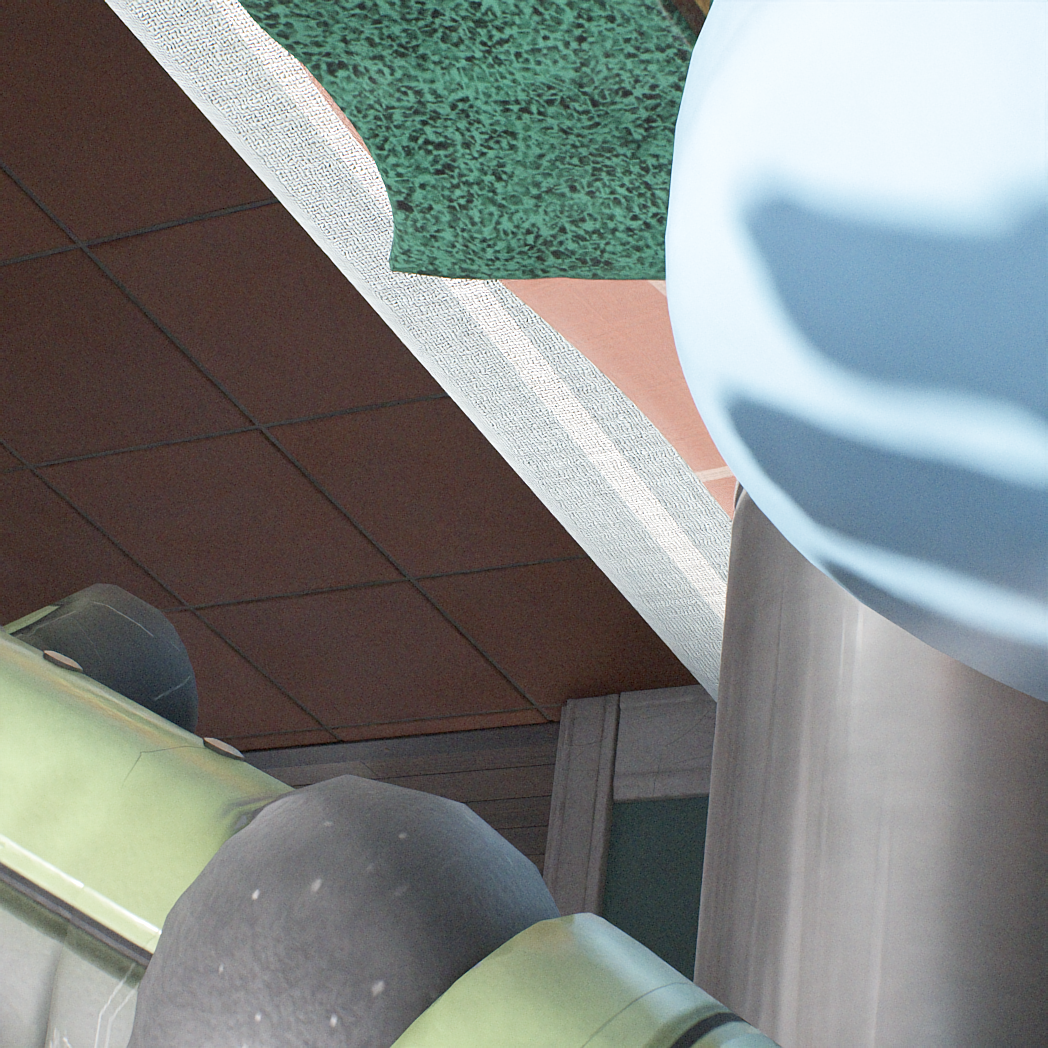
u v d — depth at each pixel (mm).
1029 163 181
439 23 363
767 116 194
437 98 377
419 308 483
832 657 375
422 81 375
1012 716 363
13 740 116
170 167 2165
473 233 403
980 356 197
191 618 2927
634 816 2869
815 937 359
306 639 2928
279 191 460
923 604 236
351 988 104
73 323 2408
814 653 378
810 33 187
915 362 201
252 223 2219
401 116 383
